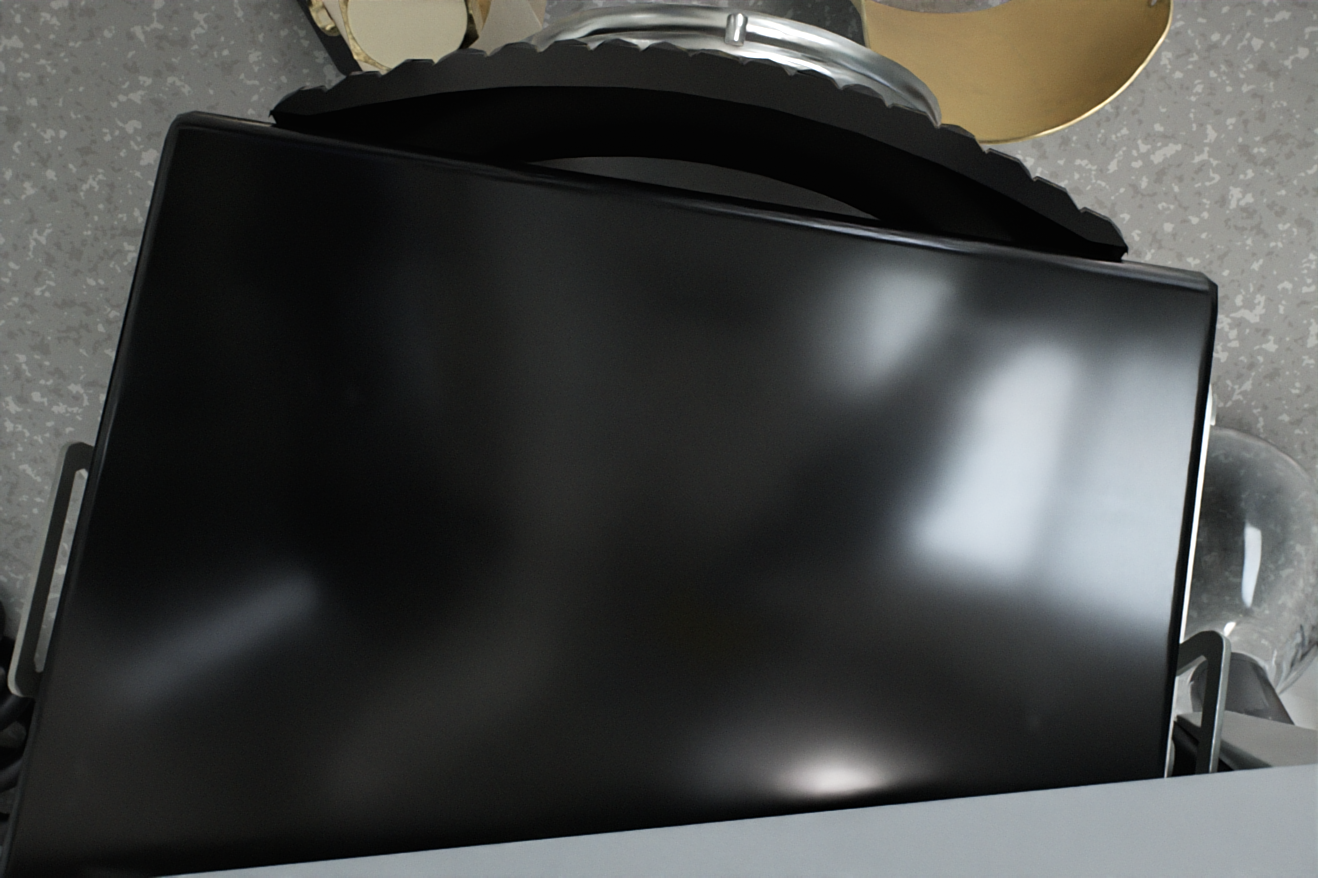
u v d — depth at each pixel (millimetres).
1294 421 345
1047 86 282
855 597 135
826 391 138
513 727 133
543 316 139
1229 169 321
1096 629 134
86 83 315
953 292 139
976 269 139
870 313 139
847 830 103
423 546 135
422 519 136
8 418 347
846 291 139
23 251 330
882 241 140
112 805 132
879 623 134
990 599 135
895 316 139
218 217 140
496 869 102
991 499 136
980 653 134
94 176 323
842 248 140
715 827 106
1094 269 140
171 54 312
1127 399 137
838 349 138
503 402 137
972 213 149
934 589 135
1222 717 148
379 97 144
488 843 132
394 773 132
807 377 138
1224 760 152
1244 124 317
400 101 144
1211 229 327
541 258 139
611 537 136
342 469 136
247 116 317
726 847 102
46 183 324
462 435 137
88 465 153
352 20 263
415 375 138
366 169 141
